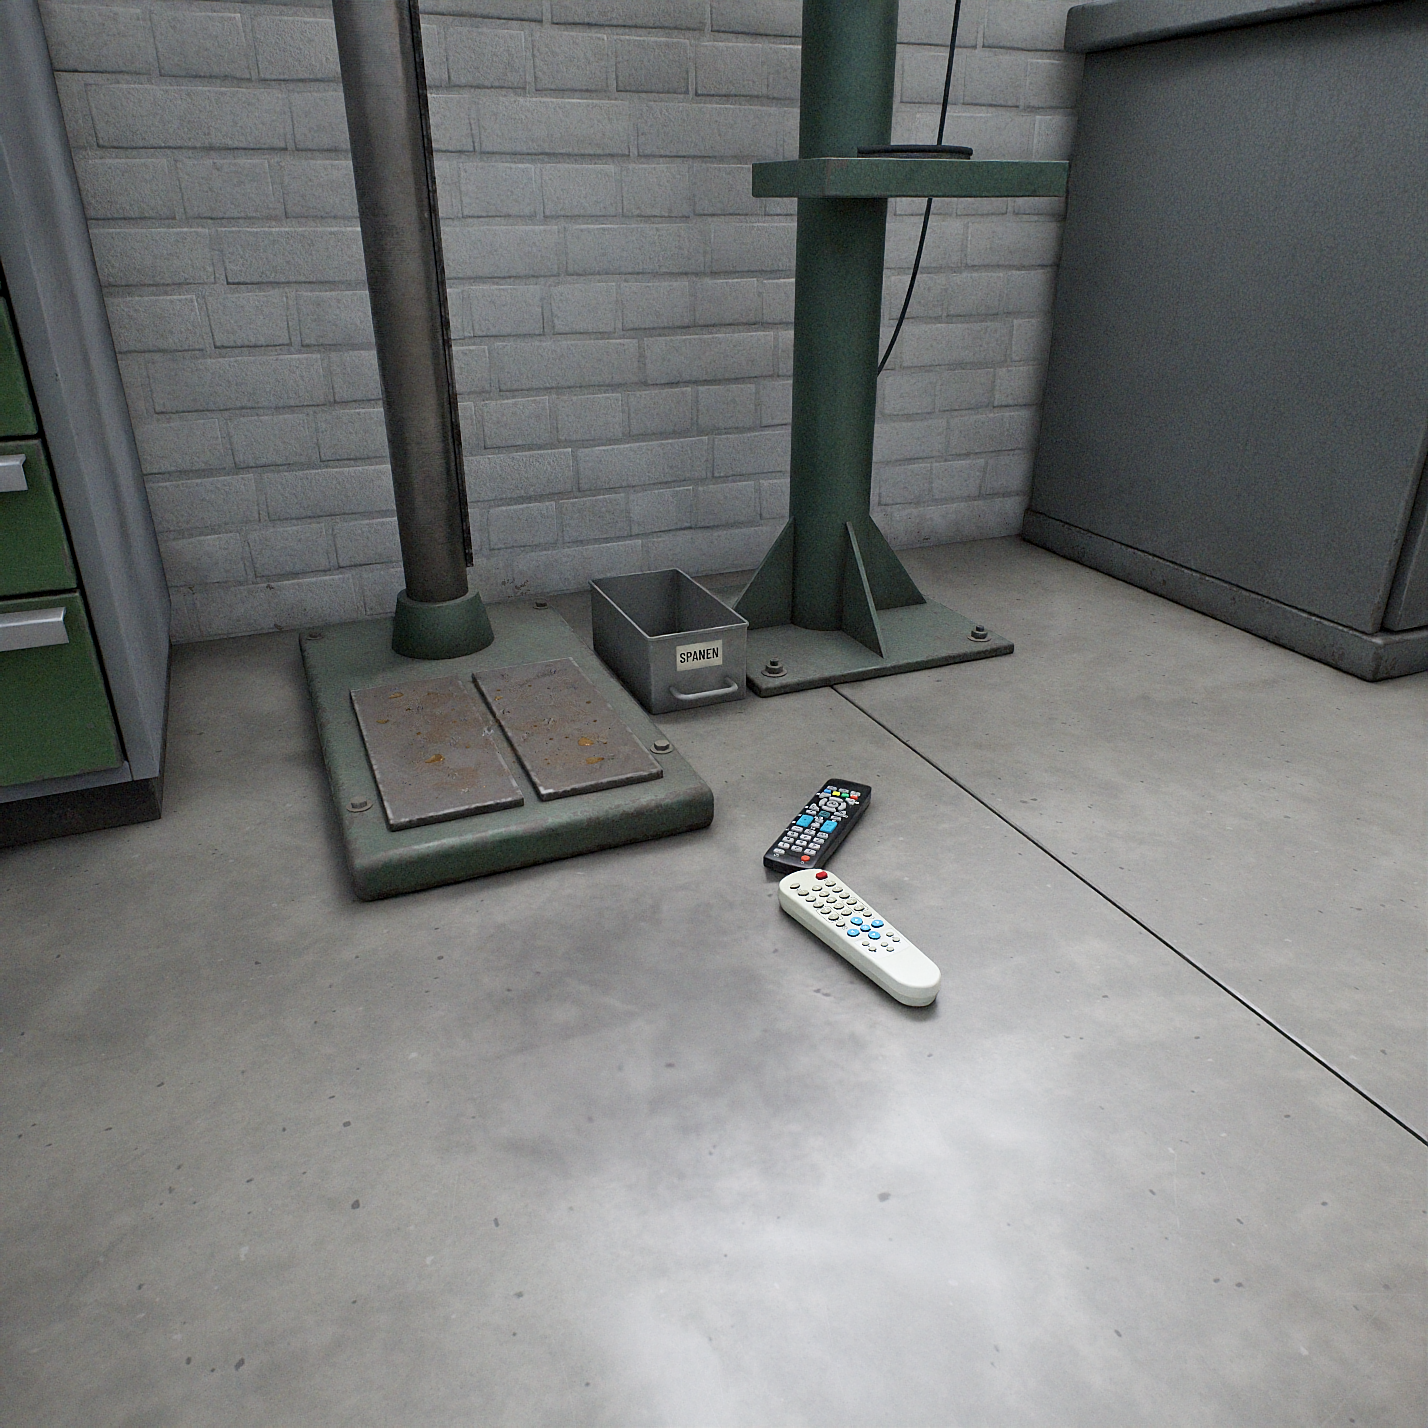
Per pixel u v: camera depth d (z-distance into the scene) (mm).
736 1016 825
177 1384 568
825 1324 598
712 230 1593
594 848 1026
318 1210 666
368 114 1126
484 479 1600
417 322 1217
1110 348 1708
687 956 891
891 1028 813
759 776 1171
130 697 1006
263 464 1476
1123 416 1706
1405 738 1253
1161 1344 588
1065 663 1458
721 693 1294
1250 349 1474
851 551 1461
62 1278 624
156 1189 681
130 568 1115
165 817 1094
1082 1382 569
